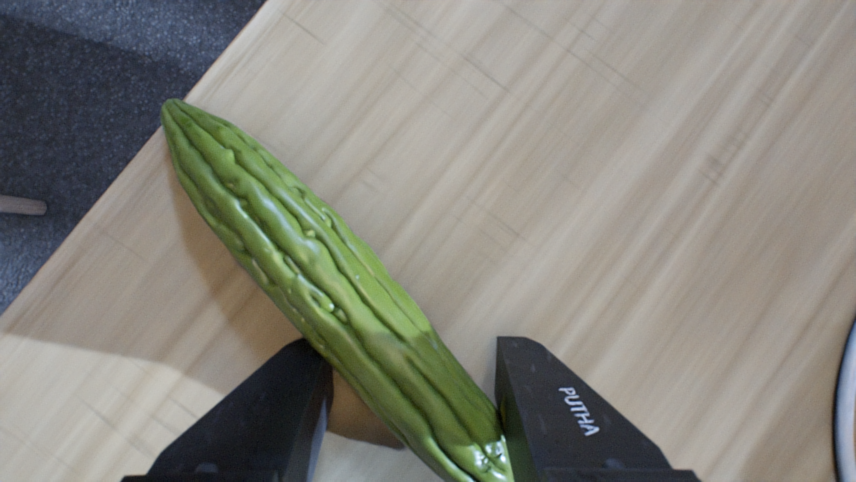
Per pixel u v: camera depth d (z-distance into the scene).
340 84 0.206
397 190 0.203
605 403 0.149
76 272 0.198
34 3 0.976
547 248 0.203
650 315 0.201
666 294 0.202
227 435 0.135
